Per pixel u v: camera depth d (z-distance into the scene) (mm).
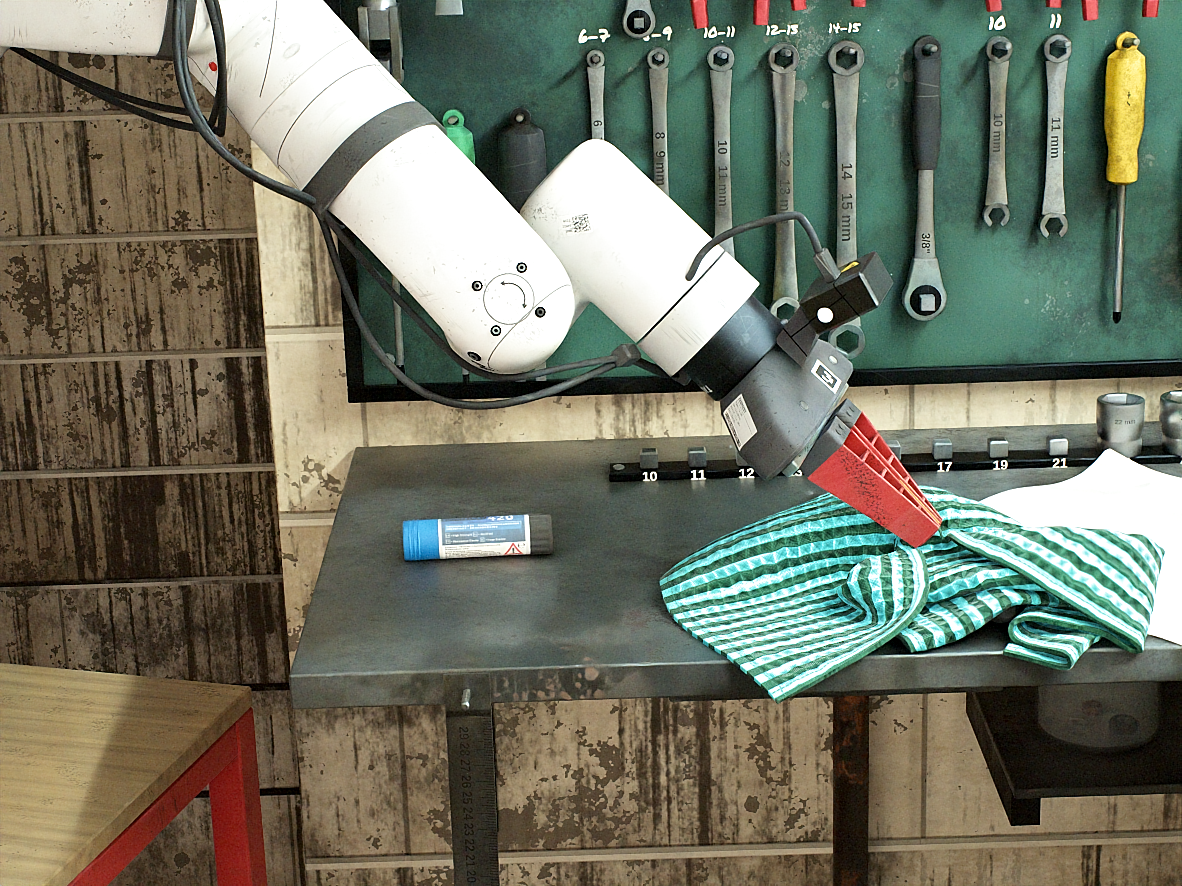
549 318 1266
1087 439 1654
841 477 1337
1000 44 1567
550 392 1323
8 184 2645
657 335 1325
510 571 1437
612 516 1529
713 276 1320
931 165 1599
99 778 1518
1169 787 1550
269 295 1659
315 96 1299
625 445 1674
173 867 2909
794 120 1605
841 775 1722
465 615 1370
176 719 1604
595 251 1316
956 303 1645
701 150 1611
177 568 2788
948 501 1371
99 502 2762
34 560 2783
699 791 1780
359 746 1766
